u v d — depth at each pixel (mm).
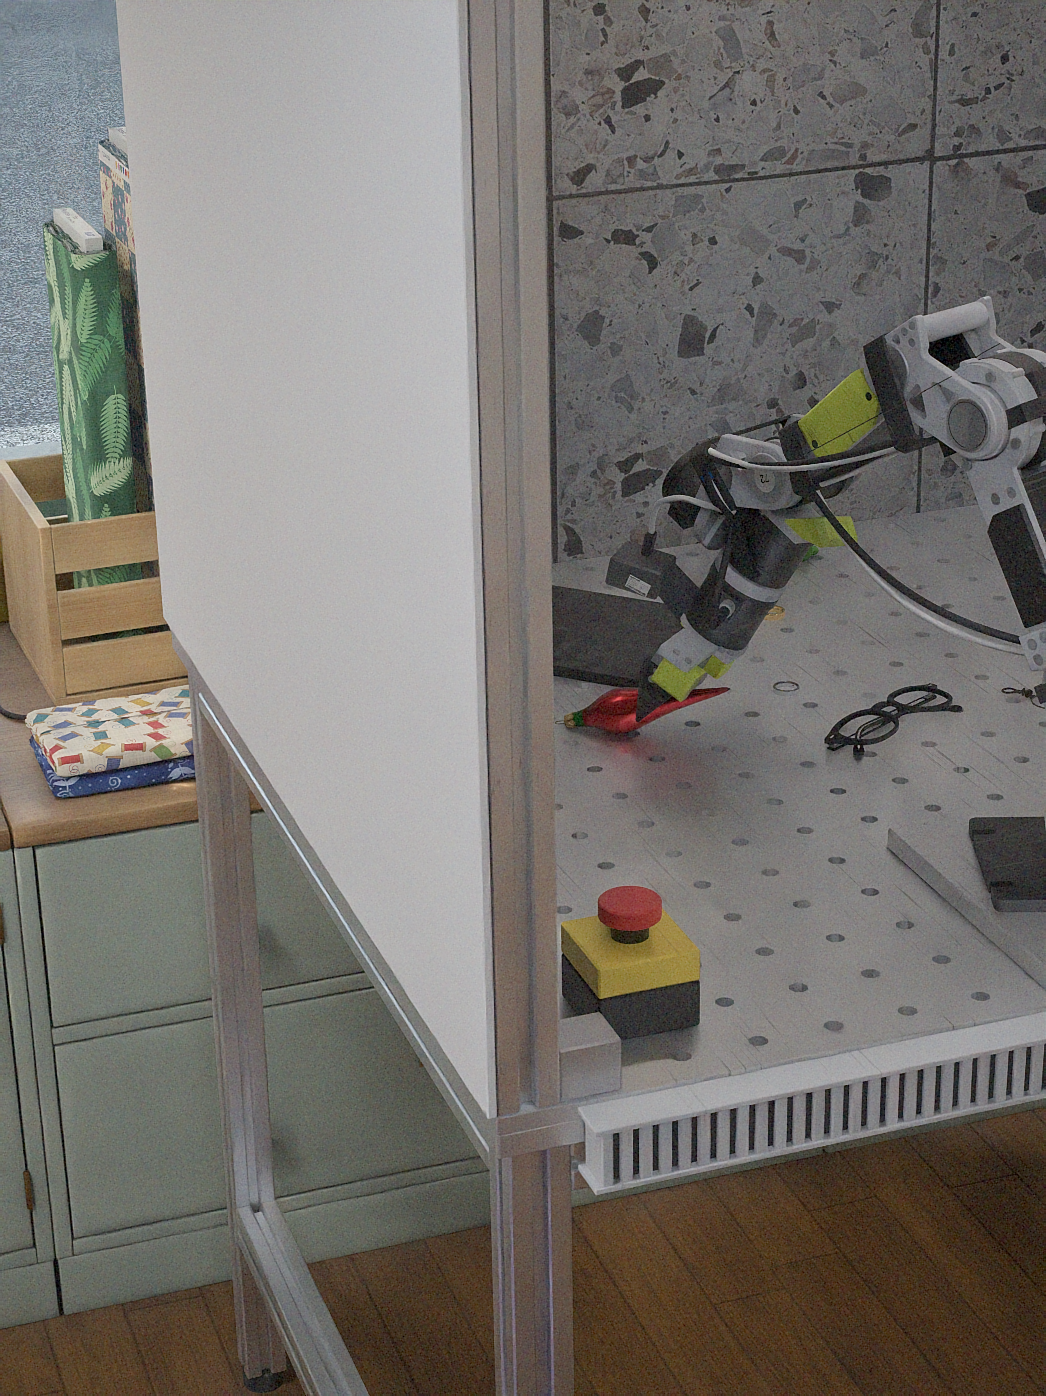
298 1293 2413
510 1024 1542
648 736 2075
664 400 2423
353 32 1492
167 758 2594
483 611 1440
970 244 2471
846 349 2467
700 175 2354
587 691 2162
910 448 1788
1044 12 2409
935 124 2414
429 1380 2631
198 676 2252
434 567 1496
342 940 2686
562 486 2420
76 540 2735
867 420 1826
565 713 2121
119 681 2809
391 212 1473
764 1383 2616
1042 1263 2794
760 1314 2721
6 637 2983
